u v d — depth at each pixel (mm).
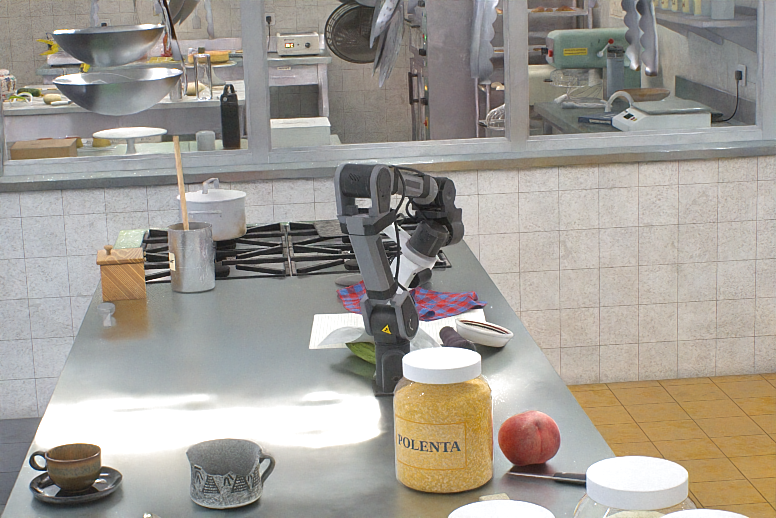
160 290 3630
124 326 3309
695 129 5796
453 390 2300
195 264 3579
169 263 3865
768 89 5770
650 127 6011
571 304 5741
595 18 8998
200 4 10499
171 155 5633
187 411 2708
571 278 5720
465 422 2249
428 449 2258
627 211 5685
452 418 2244
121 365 3011
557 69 7741
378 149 5683
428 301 3409
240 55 10265
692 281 5766
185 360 3030
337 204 2659
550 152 5684
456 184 5603
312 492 2299
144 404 2757
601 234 5694
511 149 5727
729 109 6490
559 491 2269
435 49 9393
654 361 5819
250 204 5548
